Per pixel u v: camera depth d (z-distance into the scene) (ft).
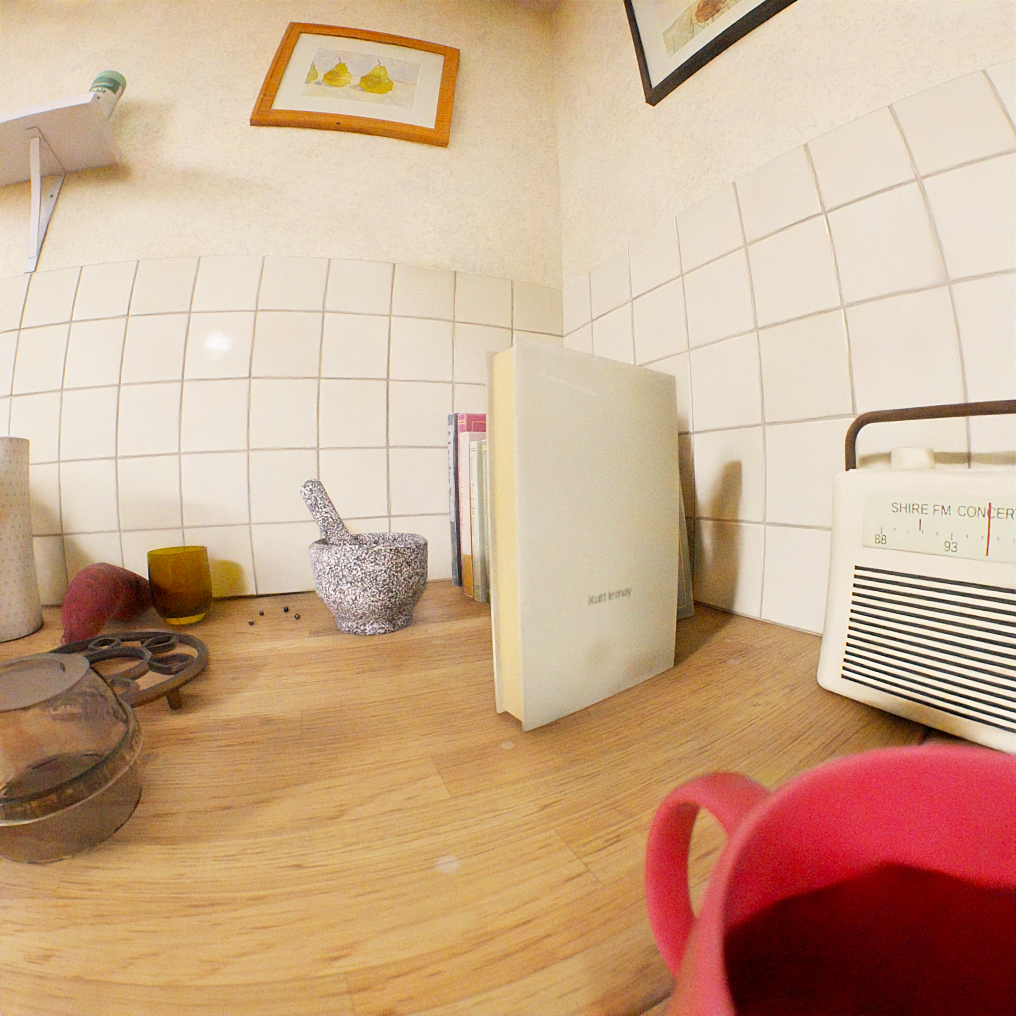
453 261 2.149
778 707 0.817
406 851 0.470
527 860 0.467
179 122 1.285
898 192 0.791
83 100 0.682
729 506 1.520
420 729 0.803
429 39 1.874
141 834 0.365
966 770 0.167
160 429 1.509
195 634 1.214
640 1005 0.248
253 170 1.566
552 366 0.799
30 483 1.166
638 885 0.413
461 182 2.120
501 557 0.842
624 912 0.372
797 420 1.251
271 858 0.408
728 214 1.353
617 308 2.019
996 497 0.496
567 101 2.241
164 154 1.294
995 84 0.400
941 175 0.662
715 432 1.557
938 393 0.833
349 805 0.551
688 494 1.701
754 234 1.273
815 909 0.206
